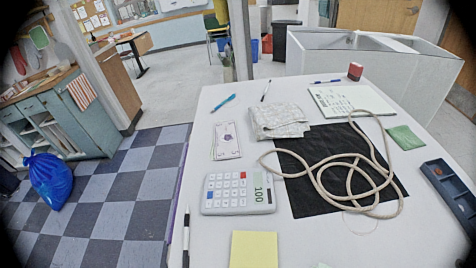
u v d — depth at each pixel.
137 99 2.063
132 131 1.886
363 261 0.245
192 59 3.555
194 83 2.640
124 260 0.951
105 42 1.535
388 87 1.014
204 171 0.417
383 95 0.577
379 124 0.470
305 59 0.950
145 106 2.310
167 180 1.380
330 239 0.280
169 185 1.343
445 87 0.944
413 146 0.392
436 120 1.545
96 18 3.621
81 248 1.000
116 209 1.219
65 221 1.153
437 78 0.912
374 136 0.439
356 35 1.213
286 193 0.354
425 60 0.849
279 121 0.486
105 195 1.318
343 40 1.341
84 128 1.320
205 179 0.387
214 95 0.676
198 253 0.287
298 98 0.603
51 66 1.215
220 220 0.328
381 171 0.352
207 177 0.388
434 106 1.062
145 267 0.921
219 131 0.510
